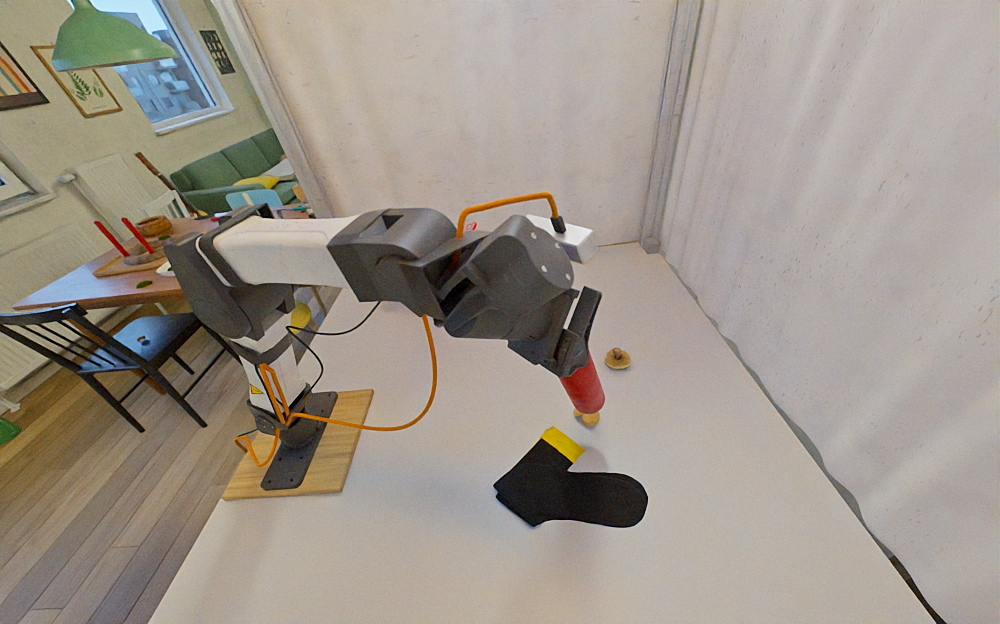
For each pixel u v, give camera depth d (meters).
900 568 0.678
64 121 2.524
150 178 3.088
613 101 0.867
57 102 2.495
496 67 0.822
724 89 0.680
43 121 2.409
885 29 0.392
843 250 0.468
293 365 0.525
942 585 0.391
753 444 0.573
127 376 2.222
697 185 0.822
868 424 0.457
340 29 0.774
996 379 0.333
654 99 0.870
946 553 0.386
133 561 1.355
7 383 2.055
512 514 0.533
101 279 1.645
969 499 0.359
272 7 0.747
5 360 2.059
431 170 0.969
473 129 0.898
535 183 0.999
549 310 0.359
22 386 2.181
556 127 0.898
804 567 0.445
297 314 1.740
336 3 0.745
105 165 2.663
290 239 0.305
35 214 2.324
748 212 0.648
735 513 0.500
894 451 0.435
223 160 3.549
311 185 0.938
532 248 0.256
